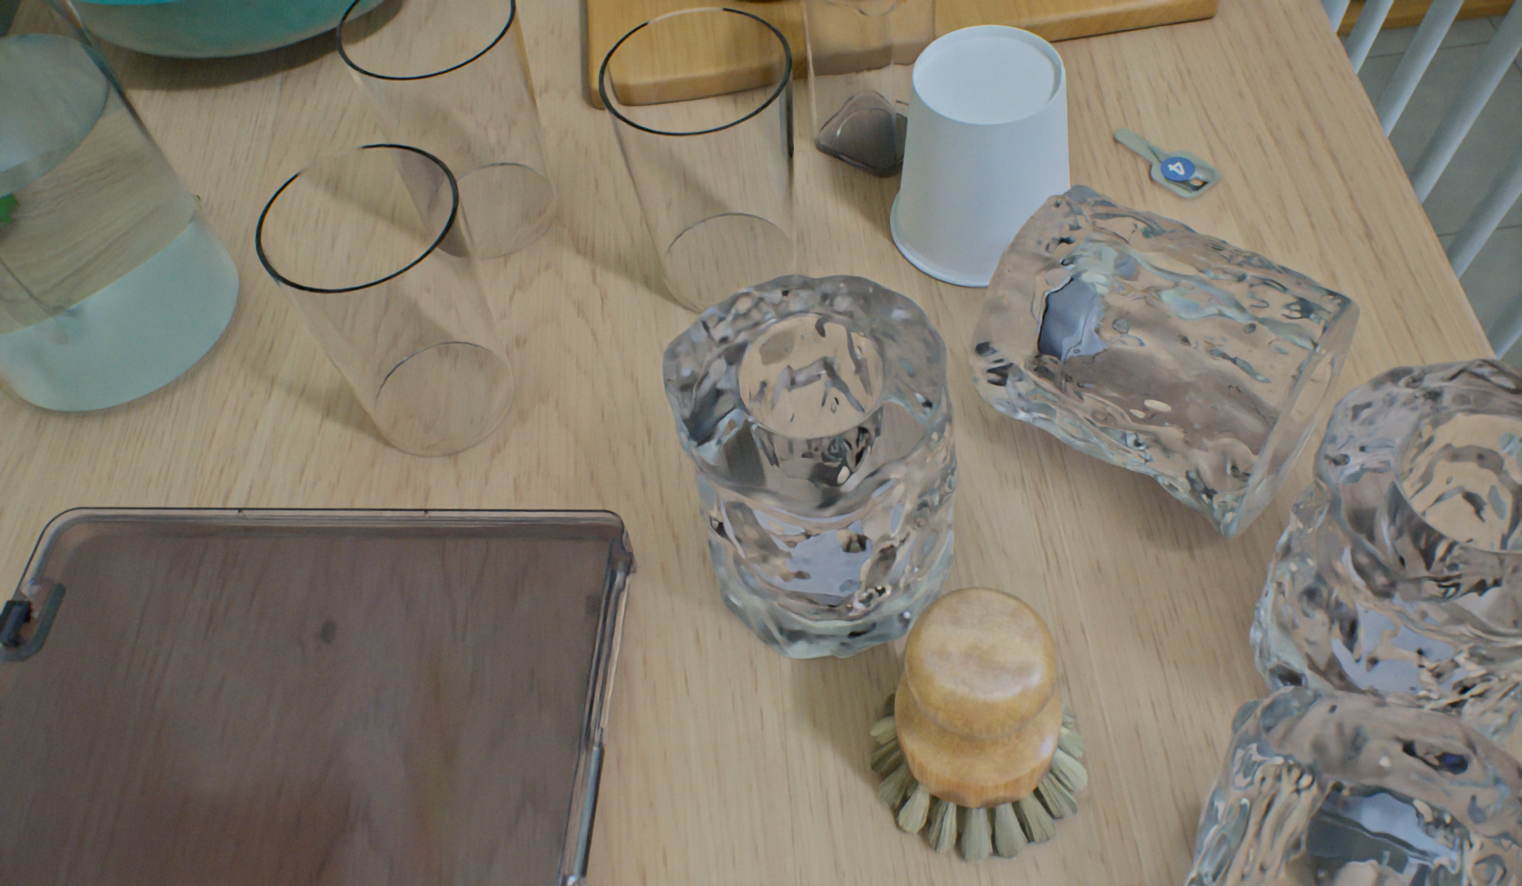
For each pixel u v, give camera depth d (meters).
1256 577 0.468
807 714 0.456
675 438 0.529
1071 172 0.591
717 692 0.464
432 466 0.534
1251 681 0.446
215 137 0.667
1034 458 0.506
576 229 0.603
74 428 0.565
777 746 0.450
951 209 0.536
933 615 0.379
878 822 0.432
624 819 0.441
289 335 0.584
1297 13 0.637
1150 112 0.608
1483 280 1.467
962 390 0.528
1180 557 0.476
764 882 0.424
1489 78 0.690
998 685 0.365
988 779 0.390
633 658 0.475
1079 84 0.624
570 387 0.550
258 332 0.587
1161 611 0.464
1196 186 0.576
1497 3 1.696
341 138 0.657
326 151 0.652
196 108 0.682
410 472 0.533
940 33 0.632
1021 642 0.372
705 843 0.434
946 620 0.378
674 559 0.497
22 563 0.527
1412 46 0.750
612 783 0.449
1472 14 1.706
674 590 0.489
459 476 0.530
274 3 0.625
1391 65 1.677
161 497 0.539
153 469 0.548
